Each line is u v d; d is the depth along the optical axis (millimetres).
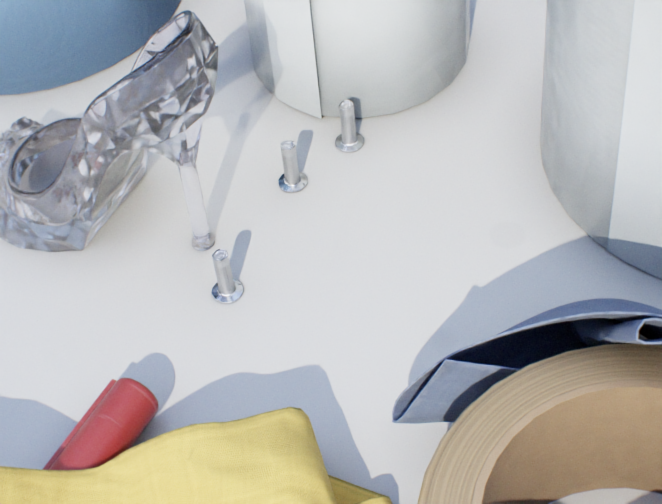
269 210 441
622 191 394
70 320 415
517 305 406
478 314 405
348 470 370
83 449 362
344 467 371
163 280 424
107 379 398
